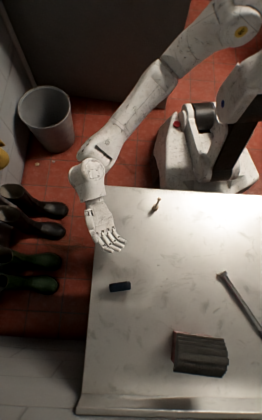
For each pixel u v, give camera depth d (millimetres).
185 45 686
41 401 709
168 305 812
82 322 1565
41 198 1774
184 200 914
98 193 748
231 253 868
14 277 1379
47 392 771
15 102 1623
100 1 1295
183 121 1481
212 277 843
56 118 1882
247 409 674
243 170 1484
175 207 905
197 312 810
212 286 835
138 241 865
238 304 823
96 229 759
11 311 1563
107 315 796
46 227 1649
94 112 1987
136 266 842
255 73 832
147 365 762
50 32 1503
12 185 1435
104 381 745
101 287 818
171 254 858
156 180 1699
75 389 805
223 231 889
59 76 1833
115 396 721
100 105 2008
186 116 1502
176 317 803
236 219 903
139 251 856
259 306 824
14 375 893
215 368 656
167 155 1492
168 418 652
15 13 1415
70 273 1643
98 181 747
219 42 646
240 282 842
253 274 852
